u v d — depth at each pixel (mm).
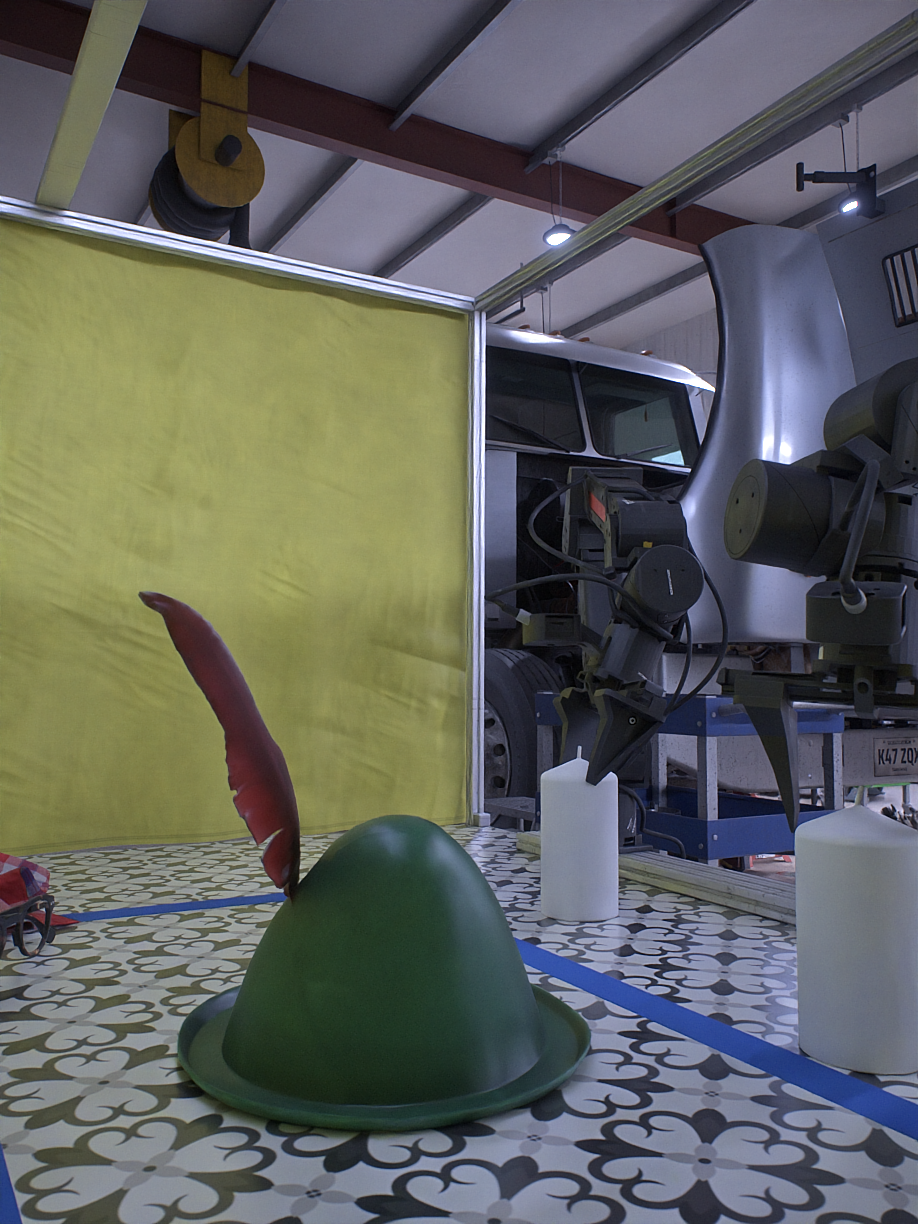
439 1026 515
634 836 1160
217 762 1348
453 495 1538
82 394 1296
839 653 603
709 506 3314
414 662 1490
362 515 1483
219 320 1386
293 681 1408
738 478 640
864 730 3980
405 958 519
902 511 607
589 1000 682
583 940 838
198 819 1331
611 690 886
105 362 1315
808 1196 427
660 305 12390
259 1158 456
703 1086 540
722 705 2350
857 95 7910
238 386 1397
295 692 1408
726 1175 444
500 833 1417
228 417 1386
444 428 1538
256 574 1403
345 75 7731
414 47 7409
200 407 1366
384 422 1503
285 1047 521
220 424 1379
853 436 630
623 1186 433
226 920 901
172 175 7686
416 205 9825
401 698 1480
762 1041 607
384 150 8179
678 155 8866
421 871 535
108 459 1313
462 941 533
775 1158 460
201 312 1374
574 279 11617
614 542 978
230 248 1360
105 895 1004
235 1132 482
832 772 2542
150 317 1350
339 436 1464
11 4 6823
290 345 1438
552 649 5367
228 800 1356
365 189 9526
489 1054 527
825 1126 493
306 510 1429
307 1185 433
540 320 12891
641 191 1199
